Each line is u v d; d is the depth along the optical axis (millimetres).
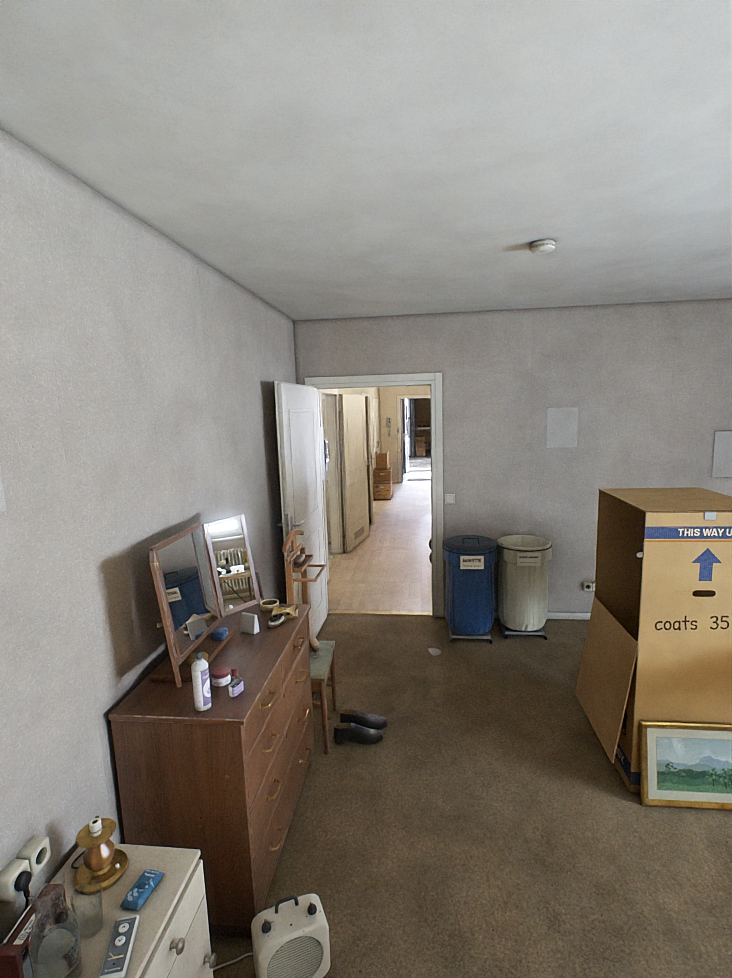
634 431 4053
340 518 6435
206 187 1675
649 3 955
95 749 1641
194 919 1437
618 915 1835
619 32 1028
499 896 1919
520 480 4214
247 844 1707
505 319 4026
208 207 1839
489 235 2238
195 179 1615
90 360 1640
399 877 2010
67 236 1540
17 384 1344
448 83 1174
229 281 2829
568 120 1343
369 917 1855
